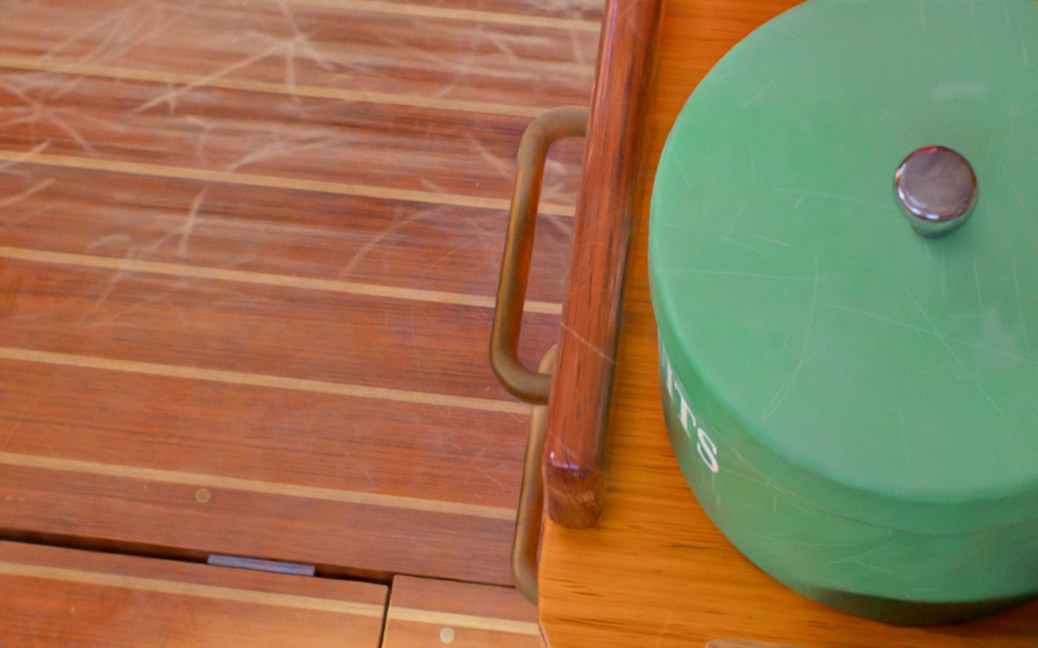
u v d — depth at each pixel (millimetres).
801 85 701
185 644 1512
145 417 1580
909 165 669
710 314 671
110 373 1595
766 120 697
